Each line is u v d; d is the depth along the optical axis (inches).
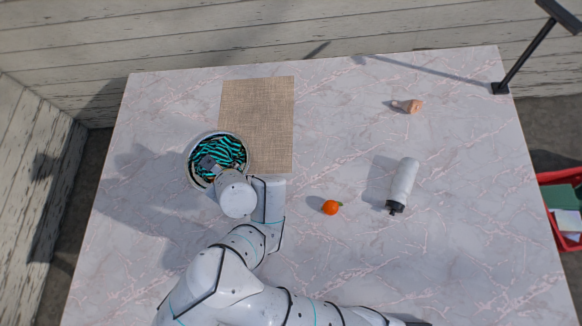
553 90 77.88
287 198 49.59
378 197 47.65
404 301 41.79
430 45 63.78
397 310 41.49
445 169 47.90
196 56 66.92
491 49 54.99
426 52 56.62
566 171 65.71
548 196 66.35
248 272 20.89
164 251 49.01
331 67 58.24
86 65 69.67
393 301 41.97
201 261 19.28
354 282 43.53
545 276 40.67
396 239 44.95
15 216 73.27
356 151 51.06
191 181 52.12
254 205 32.16
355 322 24.06
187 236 49.44
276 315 20.34
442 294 41.49
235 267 20.55
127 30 60.30
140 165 55.72
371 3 54.53
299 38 62.10
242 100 58.07
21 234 74.45
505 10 55.82
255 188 33.38
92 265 49.75
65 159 87.74
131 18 57.65
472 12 56.23
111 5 55.04
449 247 43.58
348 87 56.03
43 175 80.86
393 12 56.27
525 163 46.59
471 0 53.92
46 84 76.10
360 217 46.86
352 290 43.17
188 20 58.04
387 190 47.88
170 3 54.62
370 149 50.86
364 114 53.48
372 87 55.34
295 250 46.31
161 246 49.39
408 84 54.57
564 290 39.79
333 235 46.39
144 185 54.05
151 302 46.27
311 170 50.86
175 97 60.60
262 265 46.13
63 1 54.30
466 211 45.11
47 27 59.66
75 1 54.29
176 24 58.92
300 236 47.00
